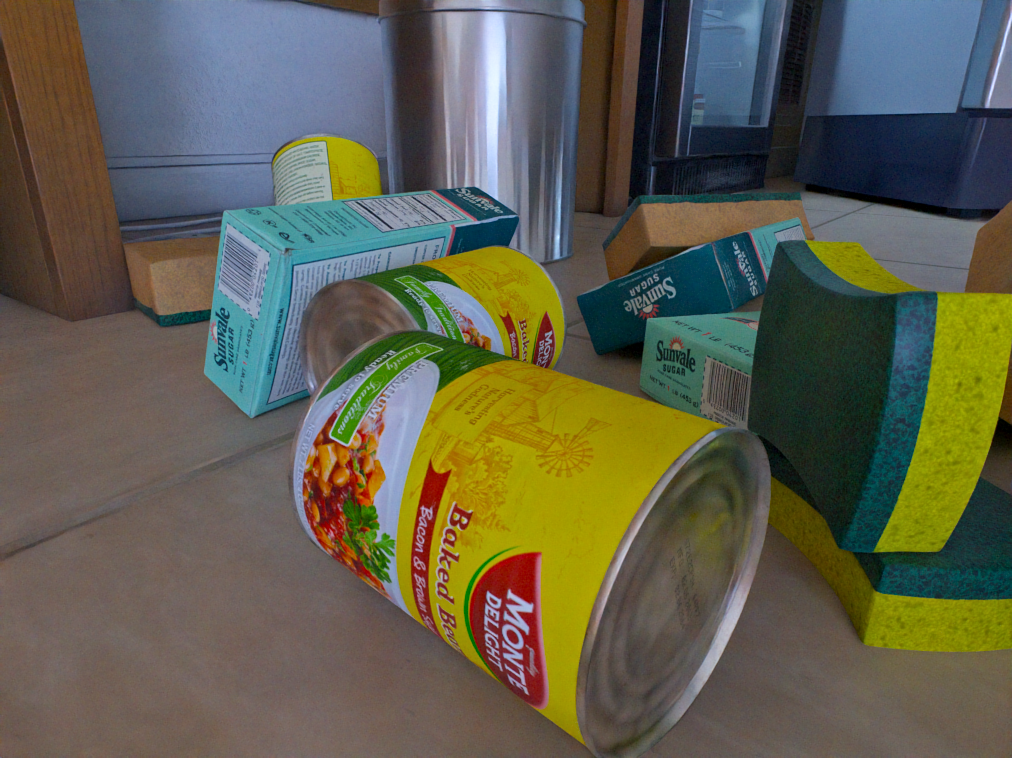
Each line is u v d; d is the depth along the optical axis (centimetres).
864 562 18.9
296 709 16.4
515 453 14.1
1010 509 20.3
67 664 17.7
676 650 15.7
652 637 14.4
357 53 116.2
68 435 30.3
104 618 19.3
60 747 15.4
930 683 17.5
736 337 30.6
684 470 13.2
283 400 33.3
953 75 107.0
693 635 16.2
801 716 16.5
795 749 15.6
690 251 36.0
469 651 14.9
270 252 27.9
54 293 47.1
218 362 32.3
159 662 17.8
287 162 45.7
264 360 30.4
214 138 99.9
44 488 26.0
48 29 42.1
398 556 15.5
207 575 21.2
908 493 16.8
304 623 19.2
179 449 29.2
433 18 59.2
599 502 12.6
